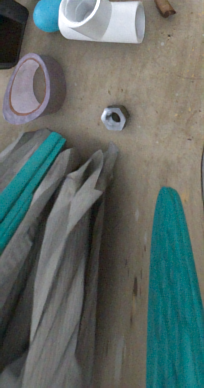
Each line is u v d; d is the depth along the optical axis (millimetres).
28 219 100
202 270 104
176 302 51
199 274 103
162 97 164
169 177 119
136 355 102
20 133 158
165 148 134
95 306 101
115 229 114
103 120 144
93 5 179
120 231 113
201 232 107
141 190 118
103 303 108
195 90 162
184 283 50
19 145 141
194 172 118
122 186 122
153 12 213
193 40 188
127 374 102
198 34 191
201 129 139
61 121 159
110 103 167
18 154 133
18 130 160
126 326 104
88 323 100
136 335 103
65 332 88
